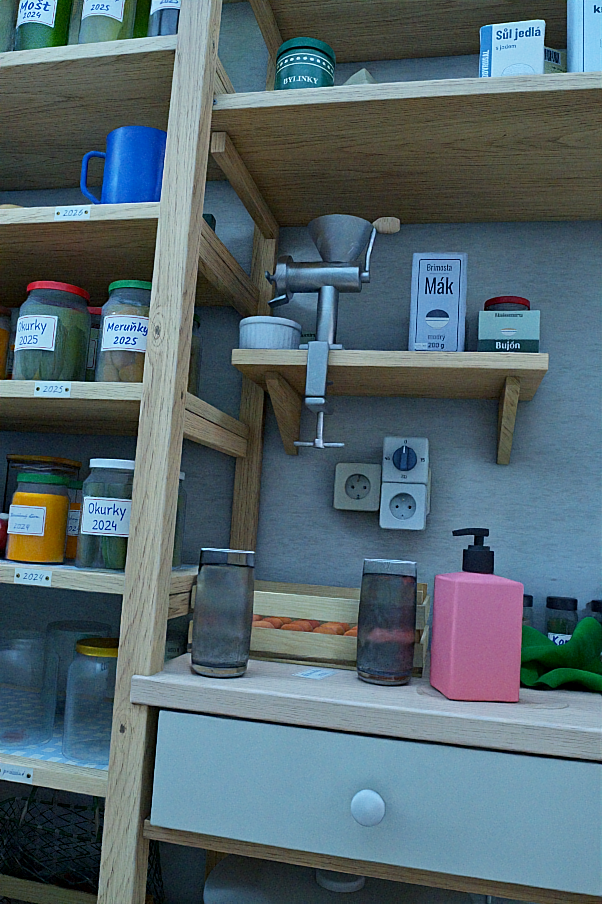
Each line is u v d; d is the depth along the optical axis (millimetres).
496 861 670
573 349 1096
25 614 1235
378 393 1122
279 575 1149
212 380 1214
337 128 908
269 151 975
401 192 1067
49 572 855
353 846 699
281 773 723
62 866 1166
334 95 853
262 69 1268
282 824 716
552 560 1064
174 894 1121
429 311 978
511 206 1085
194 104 841
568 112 837
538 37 861
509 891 680
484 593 758
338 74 1235
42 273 1115
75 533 1004
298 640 894
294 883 849
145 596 779
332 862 718
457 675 746
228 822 728
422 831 688
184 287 817
